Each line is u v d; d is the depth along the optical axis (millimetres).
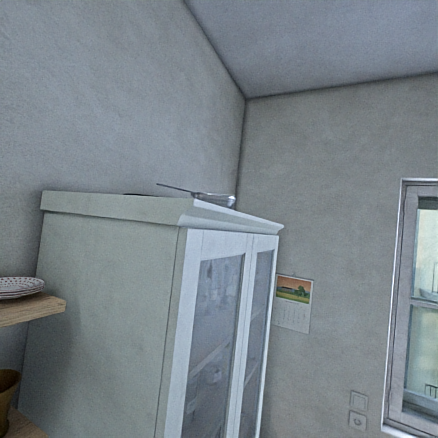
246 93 1773
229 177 1698
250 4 1070
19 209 592
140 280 473
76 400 523
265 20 1143
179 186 1177
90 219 551
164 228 458
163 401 431
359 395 1386
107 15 759
